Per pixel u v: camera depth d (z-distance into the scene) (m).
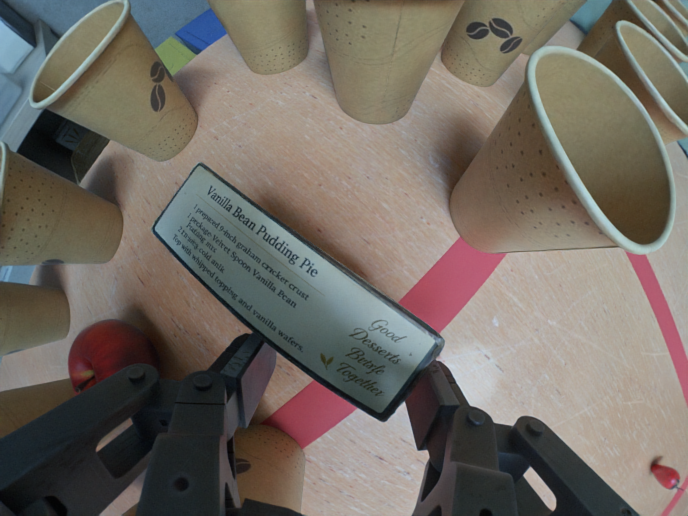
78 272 0.164
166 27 0.552
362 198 0.163
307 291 0.071
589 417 0.143
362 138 0.166
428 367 0.077
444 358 0.153
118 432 0.150
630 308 0.150
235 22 0.110
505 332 0.153
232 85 0.174
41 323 0.124
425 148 0.165
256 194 0.164
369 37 0.082
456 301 0.156
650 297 0.150
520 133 0.064
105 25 0.074
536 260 0.157
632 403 0.141
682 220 0.156
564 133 0.090
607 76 0.052
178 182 0.167
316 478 0.147
